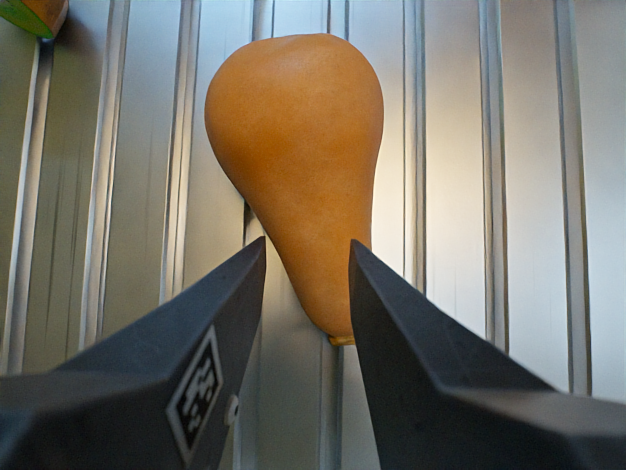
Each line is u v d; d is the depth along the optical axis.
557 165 0.172
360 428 0.163
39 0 0.154
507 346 0.165
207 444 0.066
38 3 0.155
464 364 0.052
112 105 0.190
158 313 0.063
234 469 0.164
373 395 0.077
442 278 0.168
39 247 0.175
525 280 0.167
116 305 0.171
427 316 0.064
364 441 0.163
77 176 0.178
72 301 0.172
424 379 0.051
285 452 0.163
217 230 0.173
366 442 0.163
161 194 0.176
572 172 0.177
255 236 0.185
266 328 0.169
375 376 0.075
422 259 0.171
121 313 0.171
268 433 0.164
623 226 0.168
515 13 0.180
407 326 0.061
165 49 0.183
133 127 0.180
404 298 0.070
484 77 0.189
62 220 0.176
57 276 0.174
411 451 0.057
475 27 0.179
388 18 0.181
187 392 0.054
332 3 0.196
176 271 0.184
